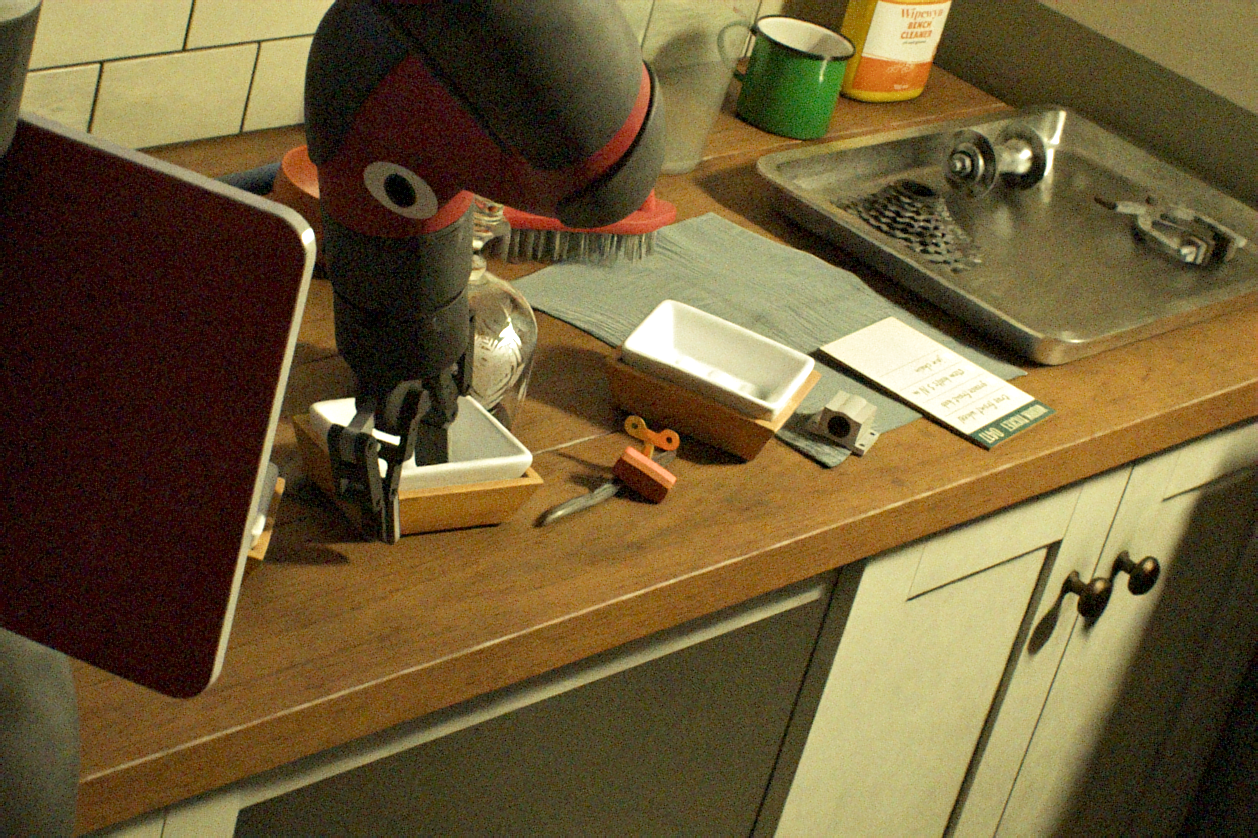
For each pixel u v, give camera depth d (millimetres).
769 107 2549
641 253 2212
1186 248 2516
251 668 1629
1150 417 2238
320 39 1558
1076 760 2533
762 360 2046
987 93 2809
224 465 868
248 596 1694
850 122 2635
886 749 2242
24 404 878
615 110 1425
